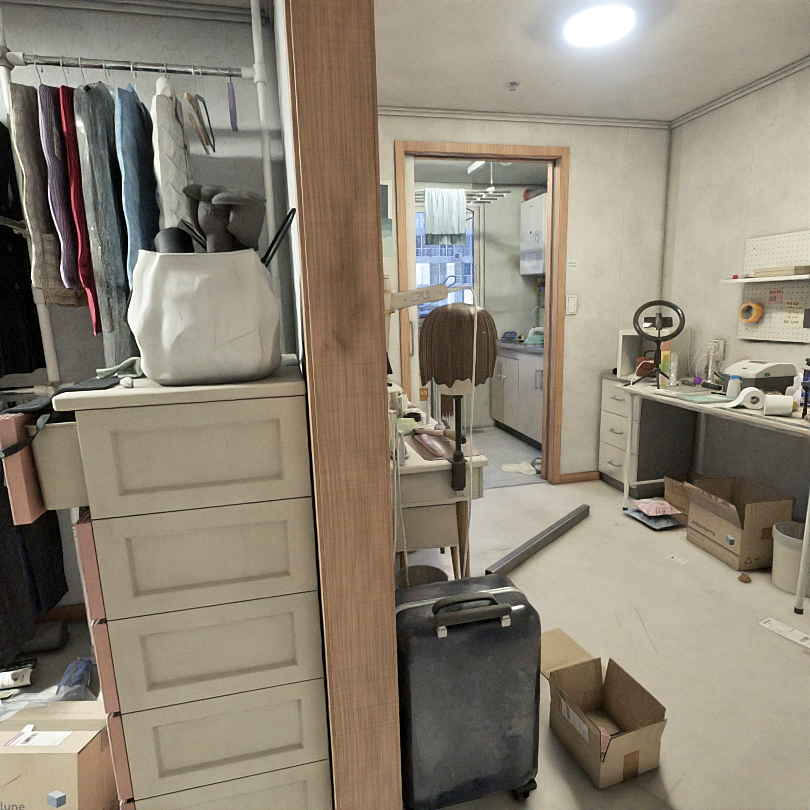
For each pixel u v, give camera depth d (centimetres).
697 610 206.9
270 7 180.1
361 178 86.8
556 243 323.8
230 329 95.2
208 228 93.0
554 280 329.4
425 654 112.6
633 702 145.3
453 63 234.2
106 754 123.5
